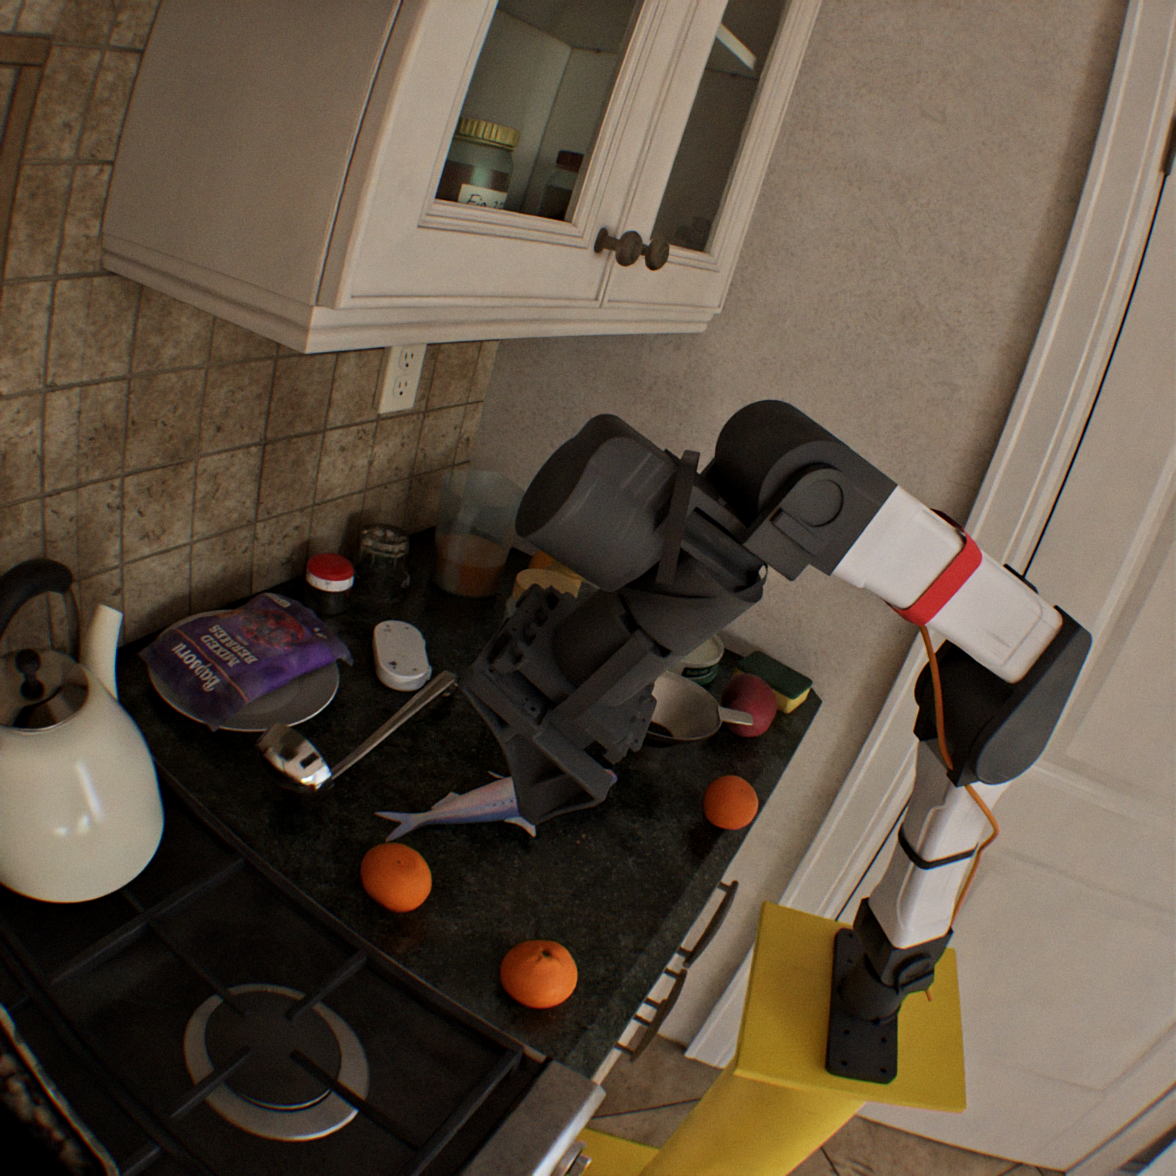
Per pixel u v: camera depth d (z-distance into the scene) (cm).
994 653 47.5
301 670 76.7
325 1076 38.4
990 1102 120.1
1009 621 46.8
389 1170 36.6
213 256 47.3
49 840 38.4
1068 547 97.8
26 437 53.6
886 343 101.6
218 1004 43.0
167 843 54.8
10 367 49.4
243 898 53.6
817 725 117.0
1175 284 84.8
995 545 99.9
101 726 44.7
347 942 50.0
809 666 115.4
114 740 45.7
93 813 41.6
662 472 37.6
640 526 37.6
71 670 45.5
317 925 51.2
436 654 95.4
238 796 62.7
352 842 63.5
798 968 72.3
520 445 125.4
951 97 90.4
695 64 69.5
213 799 60.9
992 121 89.2
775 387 108.5
